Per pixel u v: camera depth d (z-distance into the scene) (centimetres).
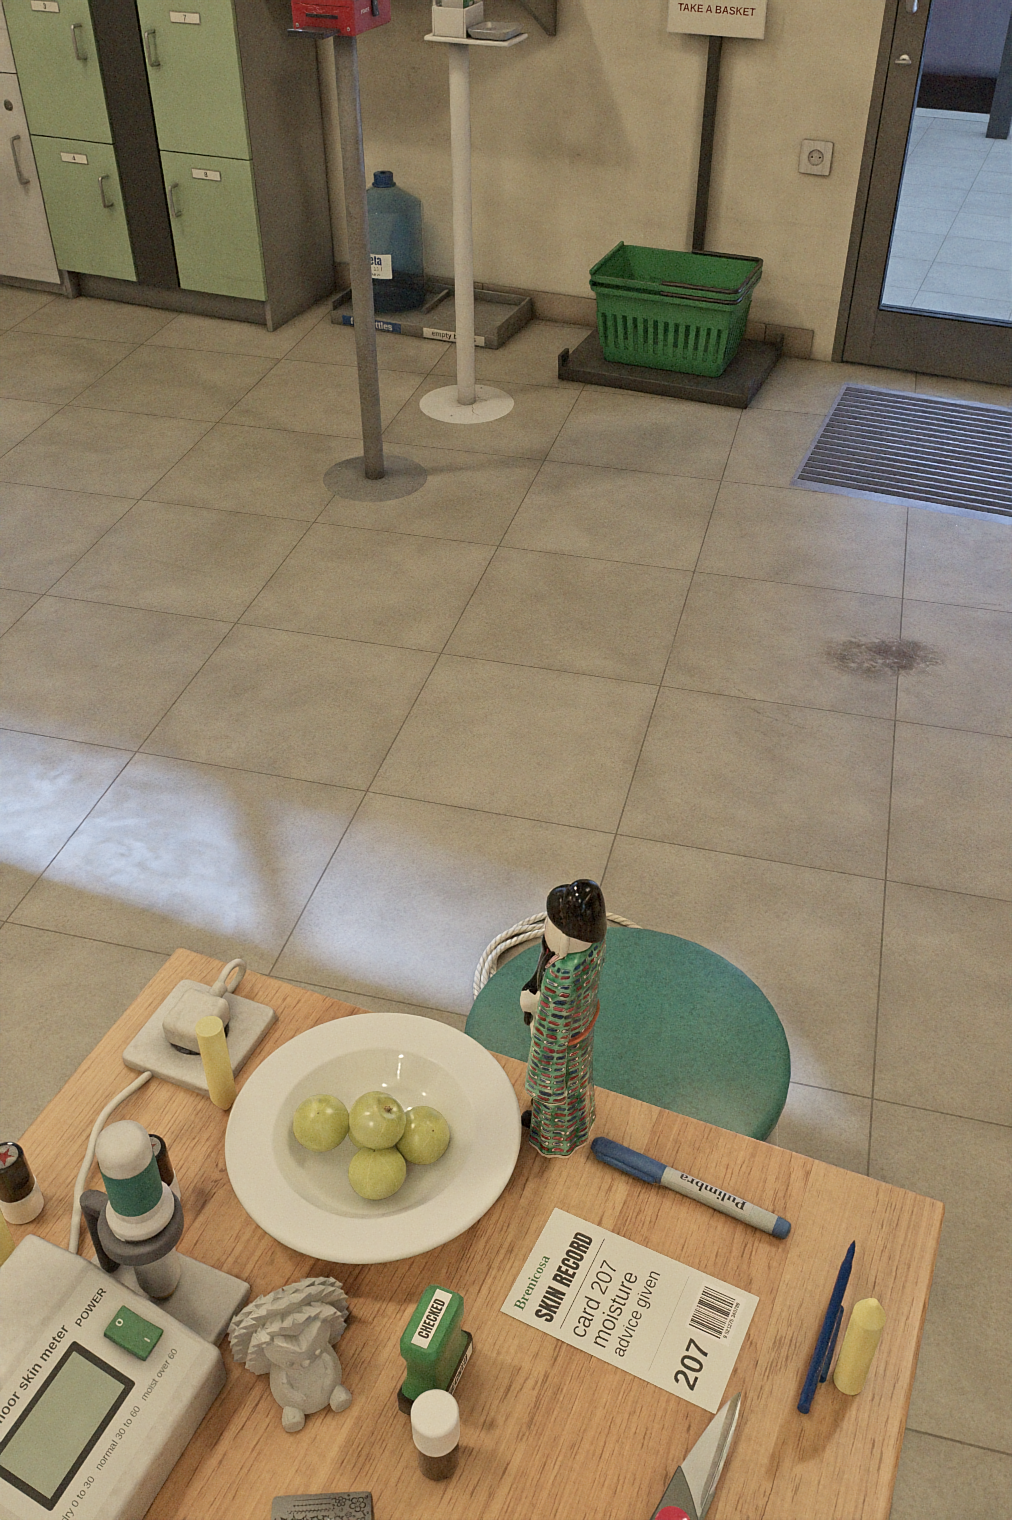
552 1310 82.4
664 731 251.5
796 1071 189.5
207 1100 94.9
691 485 329.2
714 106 357.8
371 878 220.6
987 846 226.2
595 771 242.2
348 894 217.7
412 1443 76.3
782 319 388.0
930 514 317.2
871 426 354.0
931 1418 151.4
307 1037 93.9
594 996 84.3
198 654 272.1
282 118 386.3
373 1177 85.3
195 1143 92.1
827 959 206.2
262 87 373.7
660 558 301.6
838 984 202.2
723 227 379.5
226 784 239.7
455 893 217.8
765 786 238.7
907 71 339.1
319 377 381.8
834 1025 196.0
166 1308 80.9
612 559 301.3
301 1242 81.4
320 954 207.3
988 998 199.9
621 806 234.6
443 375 382.7
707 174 368.4
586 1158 91.0
